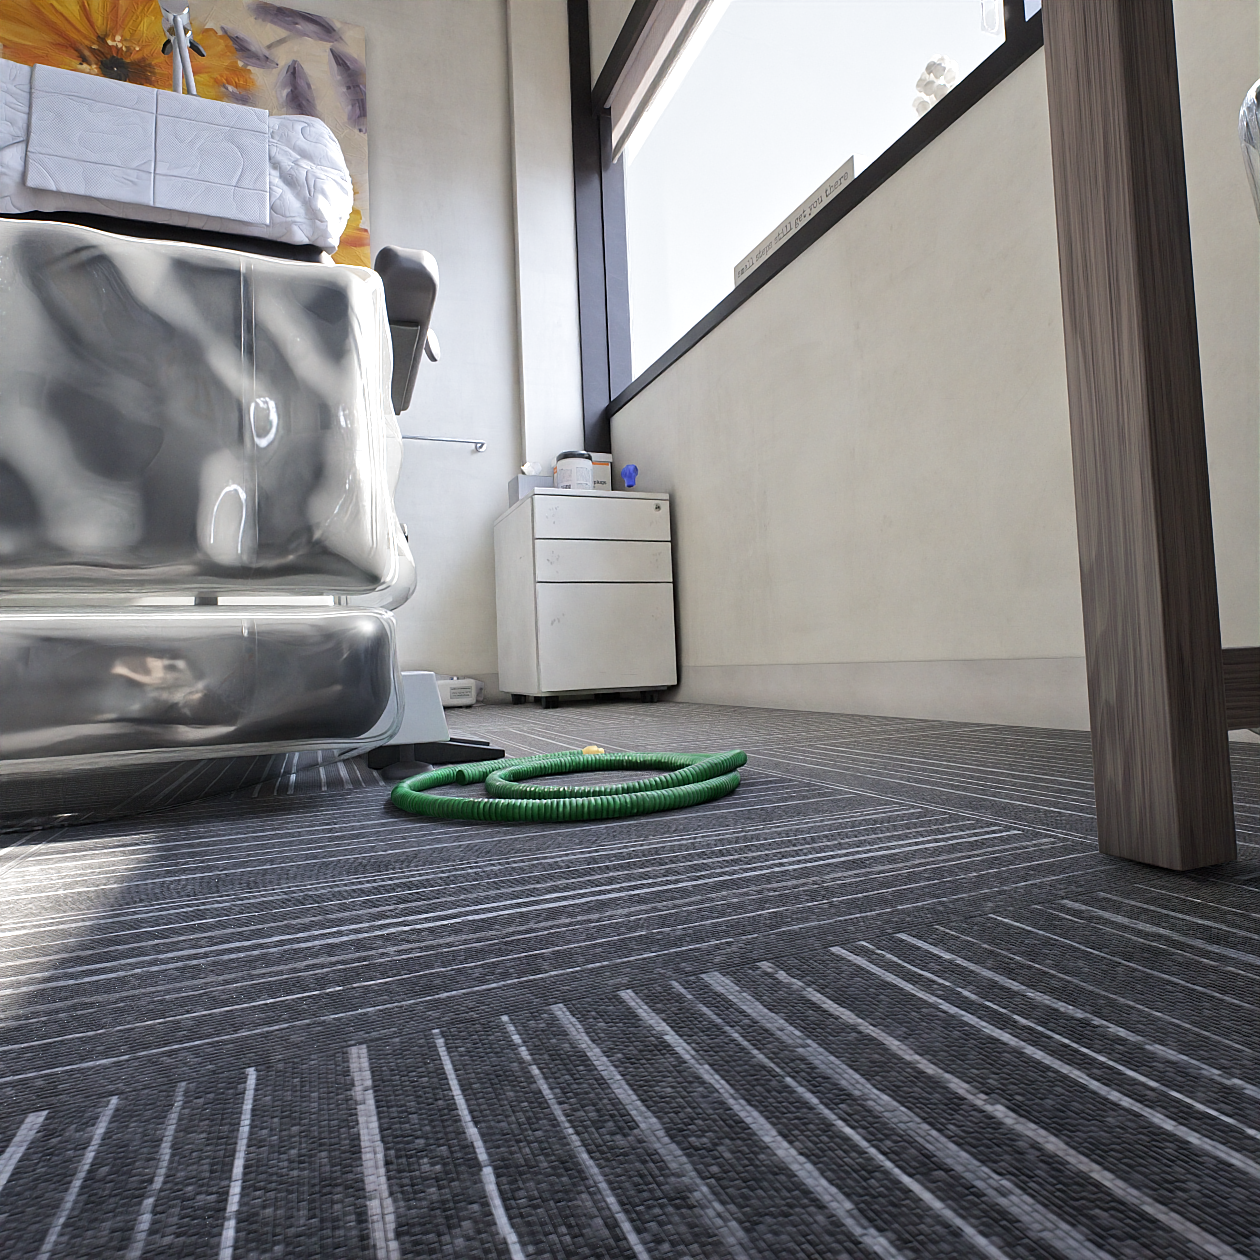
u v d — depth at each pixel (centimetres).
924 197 135.7
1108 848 42.9
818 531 165.8
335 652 70.2
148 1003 29.4
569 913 38.0
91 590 70.8
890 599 145.7
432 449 262.0
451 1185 18.3
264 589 76.0
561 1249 16.2
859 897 38.6
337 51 254.2
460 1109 21.4
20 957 35.0
